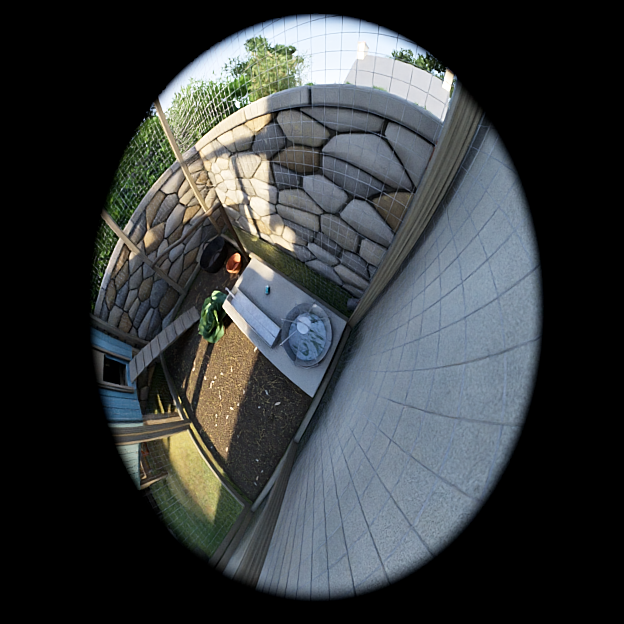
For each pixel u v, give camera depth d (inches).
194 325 40.31
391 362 11.58
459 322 4.44
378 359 15.23
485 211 2.41
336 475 8.89
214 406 31.03
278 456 27.61
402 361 9.63
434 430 3.45
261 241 53.11
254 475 24.36
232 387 33.88
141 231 14.75
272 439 29.36
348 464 8.59
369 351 20.23
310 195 24.66
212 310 35.94
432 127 4.65
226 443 27.19
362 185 17.14
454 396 3.22
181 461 19.39
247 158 22.34
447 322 5.55
